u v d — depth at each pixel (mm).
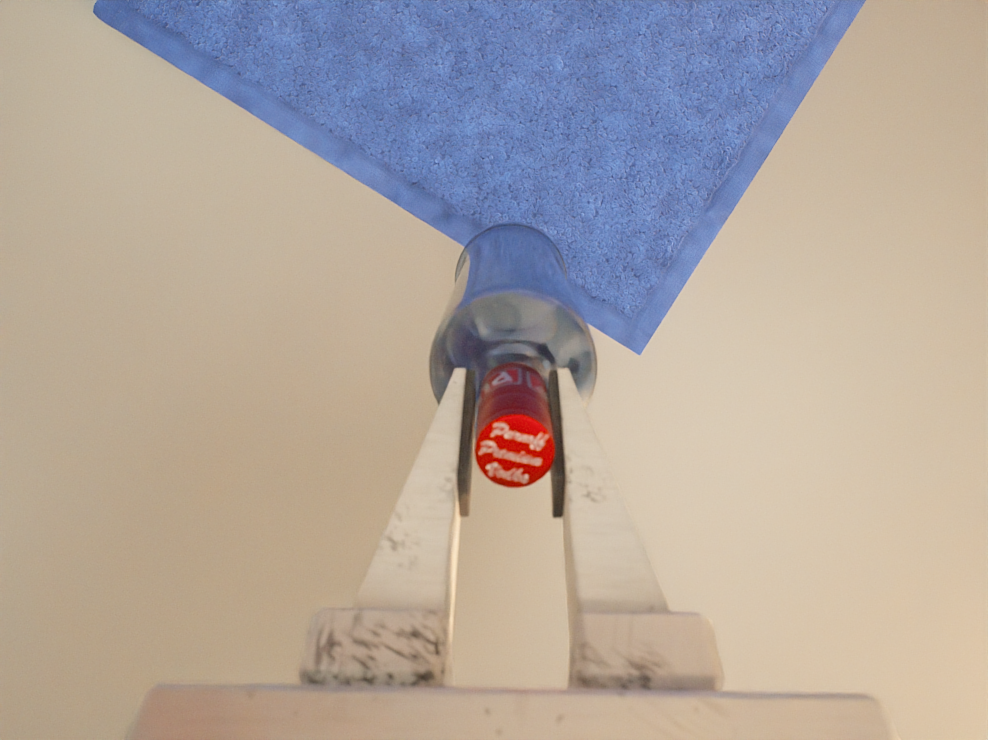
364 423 352
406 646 102
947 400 348
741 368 348
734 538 354
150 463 355
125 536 358
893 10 336
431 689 89
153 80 342
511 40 335
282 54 336
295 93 338
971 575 353
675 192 338
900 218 342
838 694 88
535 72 335
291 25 335
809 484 351
